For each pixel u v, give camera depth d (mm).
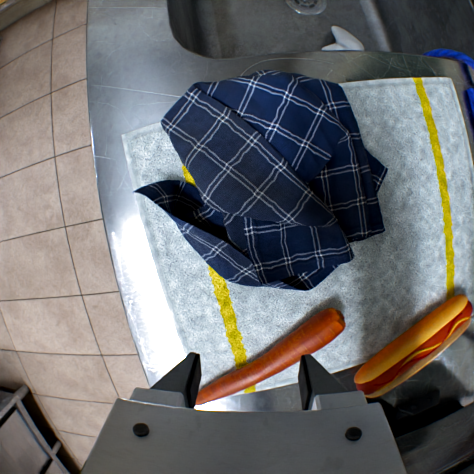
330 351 263
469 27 226
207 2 439
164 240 250
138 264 258
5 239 1177
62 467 1234
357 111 229
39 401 1333
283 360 239
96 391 1288
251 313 258
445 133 228
